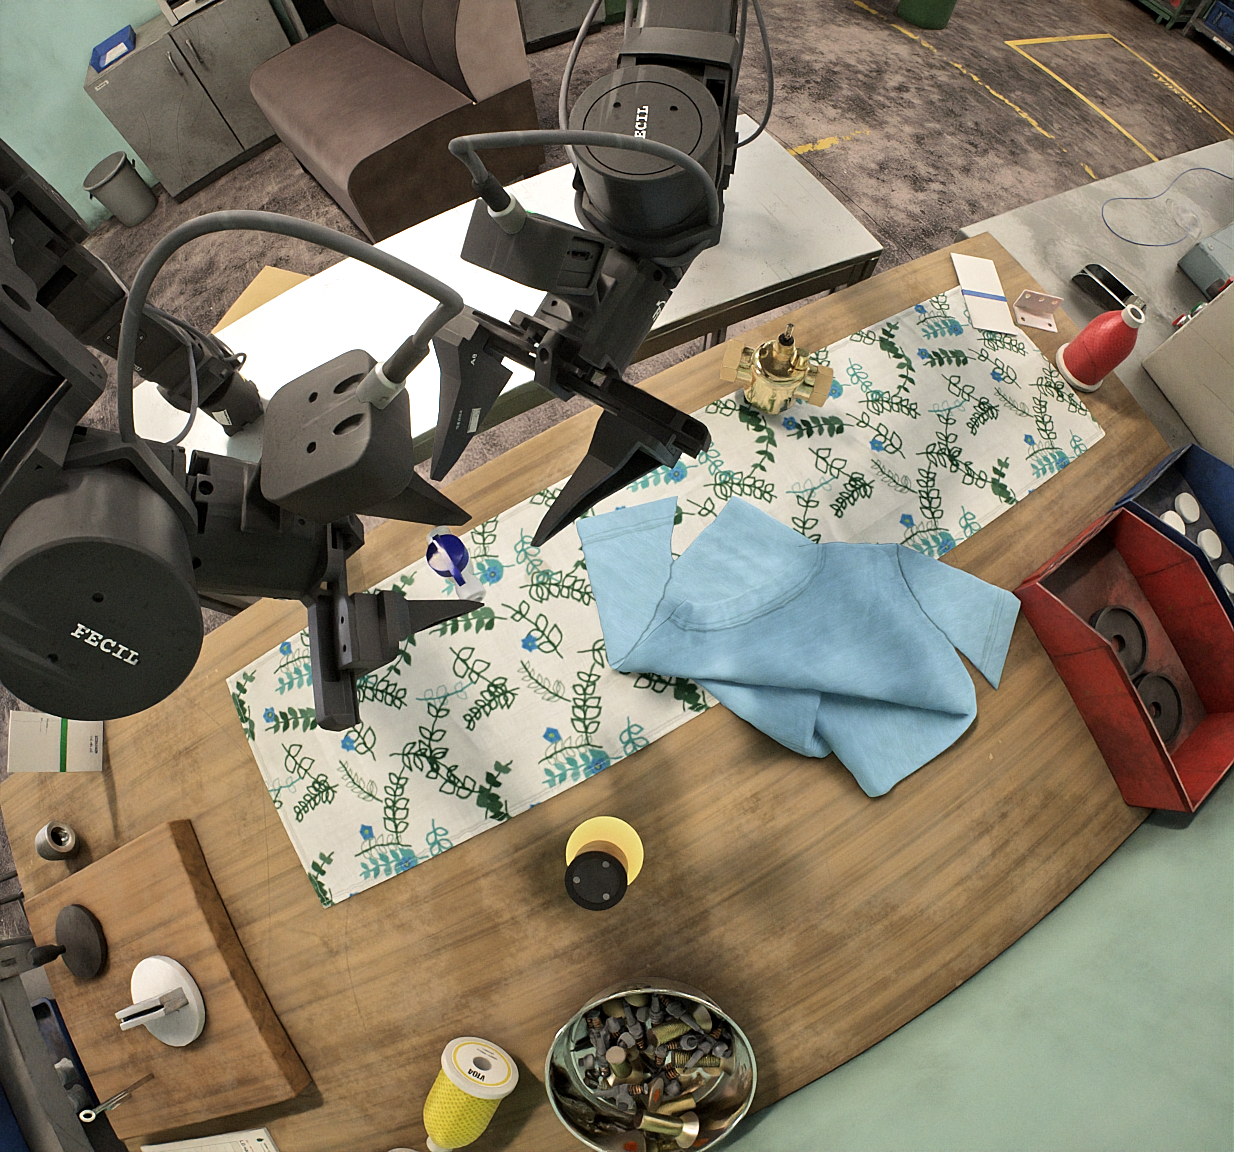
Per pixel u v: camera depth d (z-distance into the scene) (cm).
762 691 45.7
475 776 46.2
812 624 46.6
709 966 41.1
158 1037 36.1
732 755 45.6
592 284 22.0
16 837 46.0
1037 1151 20.0
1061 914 38.8
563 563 50.5
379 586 51.0
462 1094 33.9
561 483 52.5
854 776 43.8
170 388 44.1
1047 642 45.0
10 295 11.7
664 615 48.4
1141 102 191.1
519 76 123.8
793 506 50.7
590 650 48.4
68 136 159.0
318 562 21.7
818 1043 38.5
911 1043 36.1
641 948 41.9
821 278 61.3
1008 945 39.2
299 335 61.0
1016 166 173.1
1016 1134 22.0
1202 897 28.1
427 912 43.4
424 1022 40.7
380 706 48.2
